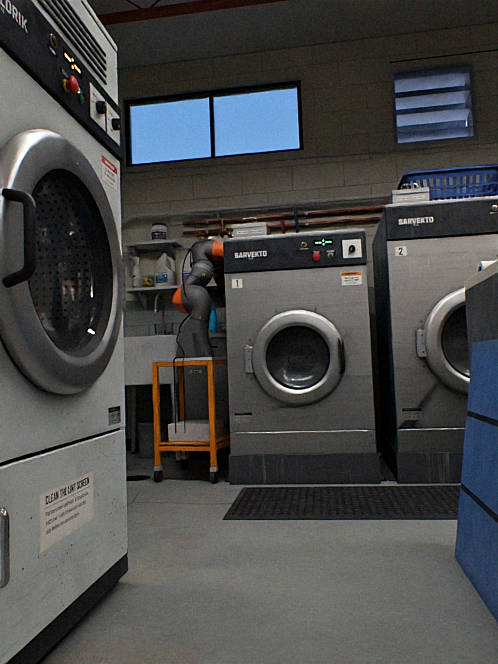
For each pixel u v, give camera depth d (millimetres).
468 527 1610
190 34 4151
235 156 4397
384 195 4114
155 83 4538
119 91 4582
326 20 4044
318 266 2930
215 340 3763
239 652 1200
